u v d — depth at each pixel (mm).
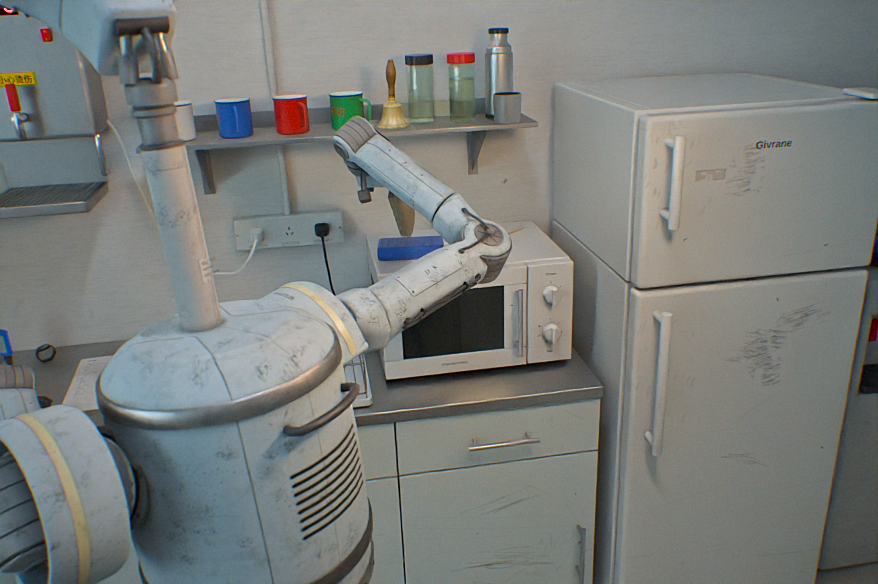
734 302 1710
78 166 1977
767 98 1676
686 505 1891
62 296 2100
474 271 1439
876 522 2328
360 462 1081
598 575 2111
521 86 2114
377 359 1997
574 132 1955
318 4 1952
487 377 1883
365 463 1798
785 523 1968
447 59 1905
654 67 2159
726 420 1821
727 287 1695
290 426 924
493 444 1792
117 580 1794
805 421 1863
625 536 1895
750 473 1890
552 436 1861
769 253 1681
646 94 1802
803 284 1725
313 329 1014
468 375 1896
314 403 960
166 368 920
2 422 880
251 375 912
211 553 940
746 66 2204
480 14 2029
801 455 1898
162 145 923
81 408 1811
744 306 1718
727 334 1737
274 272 2178
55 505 815
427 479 1843
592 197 1874
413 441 1799
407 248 1865
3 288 2066
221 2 1913
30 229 2024
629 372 1750
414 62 1887
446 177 2167
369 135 1598
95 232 2056
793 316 1750
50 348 2134
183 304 990
